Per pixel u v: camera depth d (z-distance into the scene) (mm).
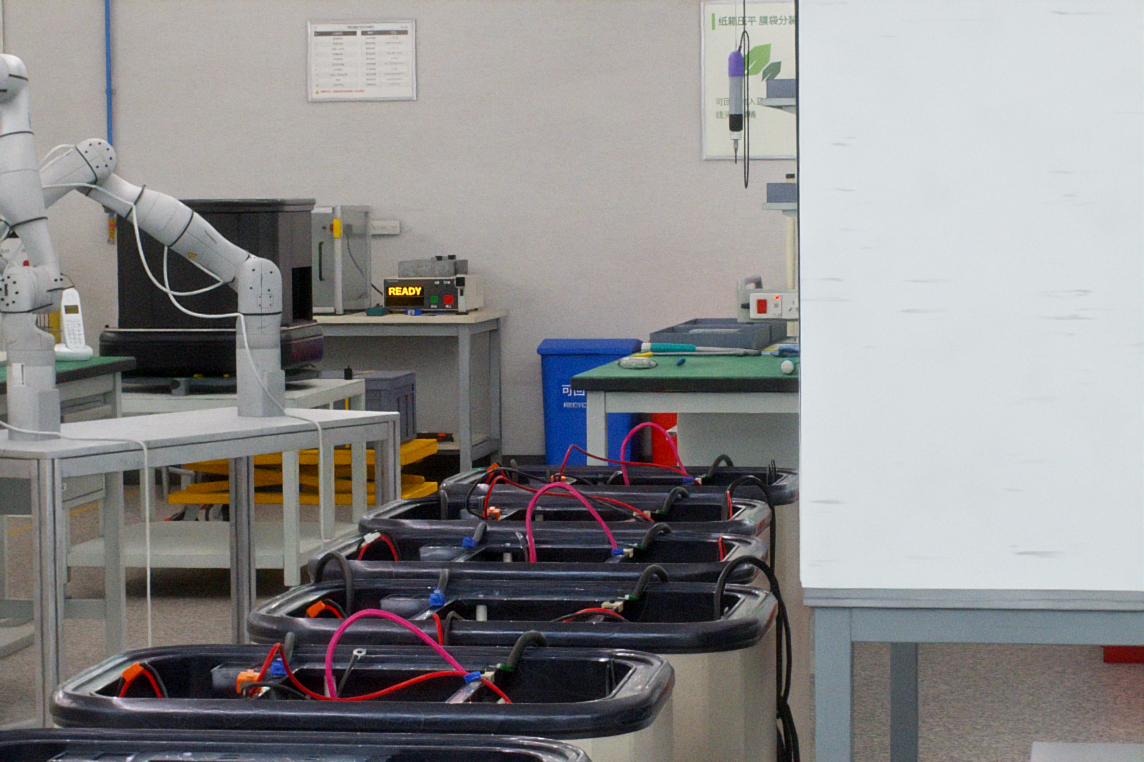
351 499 10482
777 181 12431
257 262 6544
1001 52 2952
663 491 5297
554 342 12254
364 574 4265
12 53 12897
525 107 12572
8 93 6047
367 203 12703
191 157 12807
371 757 2873
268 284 6549
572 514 5056
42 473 5759
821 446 3000
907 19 2963
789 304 6616
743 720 3675
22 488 7236
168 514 11744
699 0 12430
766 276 12465
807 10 2974
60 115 12883
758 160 12438
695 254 12504
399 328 11989
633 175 12522
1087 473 2967
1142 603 2972
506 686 3425
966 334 2975
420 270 12212
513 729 3072
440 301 12183
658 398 6737
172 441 6045
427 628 3674
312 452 10492
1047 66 2945
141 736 2940
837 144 2979
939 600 3003
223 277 6603
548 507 5103
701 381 6684
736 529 4743
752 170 12444
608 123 12523
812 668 6725
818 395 2997
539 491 4497
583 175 12554
